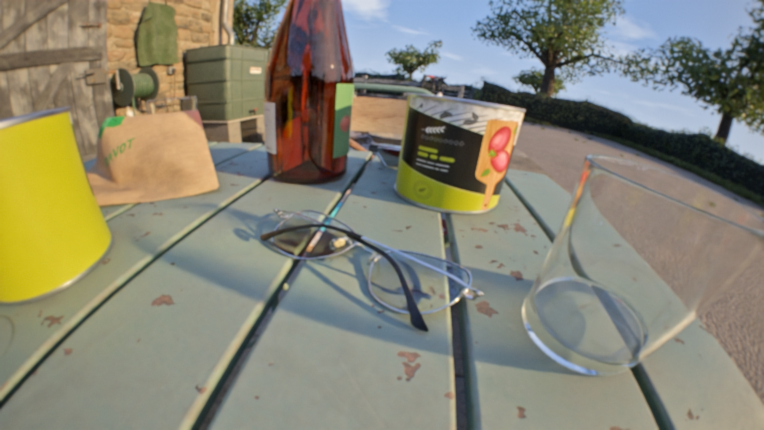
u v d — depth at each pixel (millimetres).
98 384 64
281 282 145
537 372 97
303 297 131
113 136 224
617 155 6411
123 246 145
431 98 196
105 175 241
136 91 1660
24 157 72
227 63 2273
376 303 132
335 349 105
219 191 238
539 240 204
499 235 207
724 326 841
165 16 1780
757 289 1095
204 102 2495
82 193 114
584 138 9632
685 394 73
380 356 104
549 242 203
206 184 229
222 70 2294
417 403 84
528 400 84
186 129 252
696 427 57
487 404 84
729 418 54
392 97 5314
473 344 112
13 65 733
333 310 125
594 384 88
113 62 1567
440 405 84
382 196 257
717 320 887
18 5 561
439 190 227
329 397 84
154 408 64
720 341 759
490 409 82
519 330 120
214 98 2466
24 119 67
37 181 81
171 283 124
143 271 128
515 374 96
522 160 1456
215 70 2301
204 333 101
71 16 910
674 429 60
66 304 92
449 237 210
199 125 263
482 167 214
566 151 5218
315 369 94
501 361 103
